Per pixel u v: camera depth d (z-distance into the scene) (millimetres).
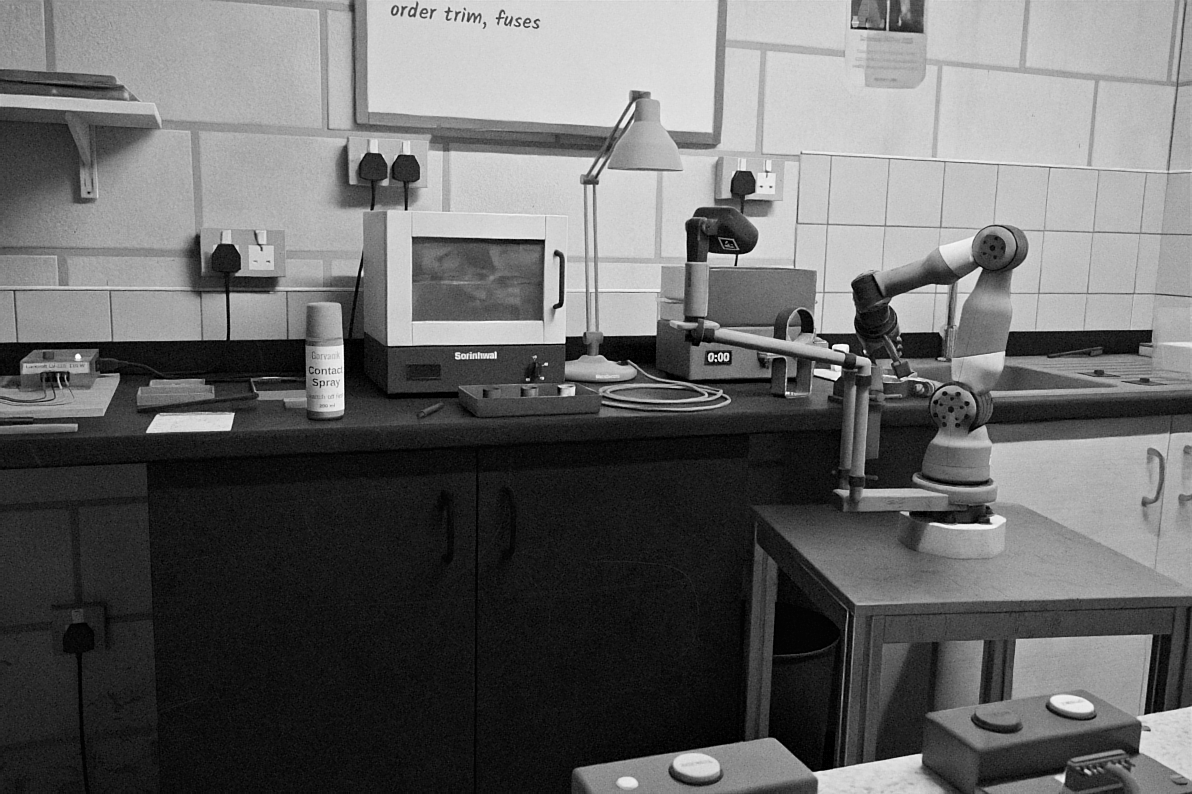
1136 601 1392
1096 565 1518
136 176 1900
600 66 2145
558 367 1825
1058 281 2631
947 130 2462
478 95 2071
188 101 1909
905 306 2489
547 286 1795
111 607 1999
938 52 2421
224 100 1930
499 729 1674
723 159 2238
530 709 1687
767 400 1834
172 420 1513
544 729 1701
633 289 2250
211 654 1503
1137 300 2728
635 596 1719
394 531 1566
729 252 1515
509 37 2074
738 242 1483
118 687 2027
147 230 1920
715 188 2283
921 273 1563
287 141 1977
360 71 1985
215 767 1530
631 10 2149
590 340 2039
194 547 1472
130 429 1447
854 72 2354
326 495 1523
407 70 2019
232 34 1917
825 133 2355
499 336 1781
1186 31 2641
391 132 2038
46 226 1863
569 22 2110
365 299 1927
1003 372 2415
